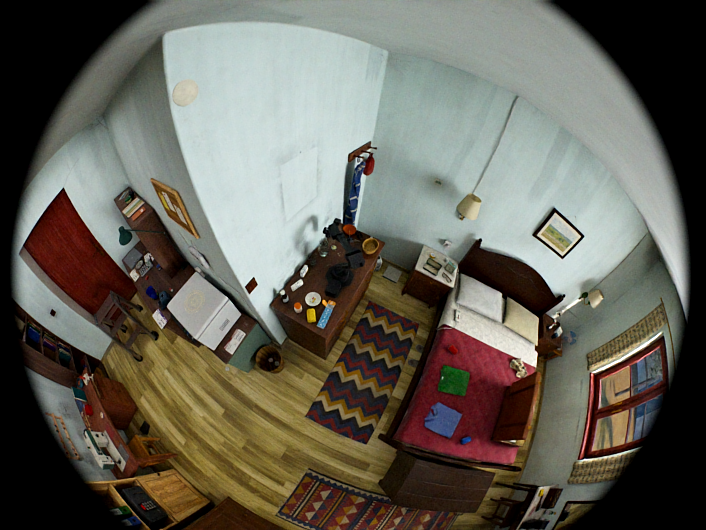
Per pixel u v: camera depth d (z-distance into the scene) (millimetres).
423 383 1561
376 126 1600
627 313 826
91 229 995
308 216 1420
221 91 406
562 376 1619
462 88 1003
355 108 1176
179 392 1557
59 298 627
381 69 1105
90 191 825
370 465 1458
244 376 1845
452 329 1841
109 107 394
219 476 1118
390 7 200
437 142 1460
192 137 429
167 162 513
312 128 939
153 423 1217
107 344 1443
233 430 1485
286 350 2081
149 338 1796
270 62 464
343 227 1894
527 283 1843
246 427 1537
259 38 344
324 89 813
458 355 1697
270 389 1818
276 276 1390
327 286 1529
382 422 1743
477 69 652
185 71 252
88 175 718
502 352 1722
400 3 168
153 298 1357
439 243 2238
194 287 1339
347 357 2112
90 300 1243
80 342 942
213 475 1104
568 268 1438
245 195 796
